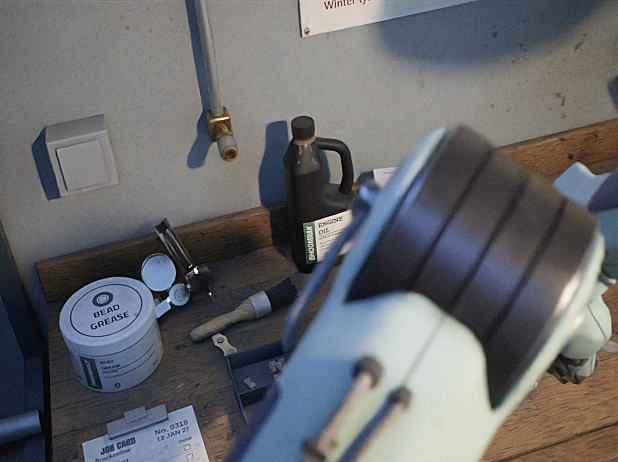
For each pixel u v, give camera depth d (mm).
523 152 1405
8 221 1219
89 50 1120
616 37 1362
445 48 1279
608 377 1096
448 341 336
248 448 350
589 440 1022
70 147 1125
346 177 1256
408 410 331
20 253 1253
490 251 336
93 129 1137
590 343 755
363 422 331
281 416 347
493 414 352
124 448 1062
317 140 1204
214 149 1255
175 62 1164
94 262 1273
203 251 1321
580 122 1435
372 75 1267
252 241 1339
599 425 1038
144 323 1117
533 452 1015
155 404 1119
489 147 366
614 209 545
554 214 349
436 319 338
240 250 1341
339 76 1251
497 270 335
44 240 1253
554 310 332
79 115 1164
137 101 1178
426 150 355
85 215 1251
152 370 1161
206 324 1198
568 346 768
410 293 344
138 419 1087
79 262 1265
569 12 1310
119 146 1207
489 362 341
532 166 1427
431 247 341
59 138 1126
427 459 332
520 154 1405
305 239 1257
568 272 336
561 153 1430
